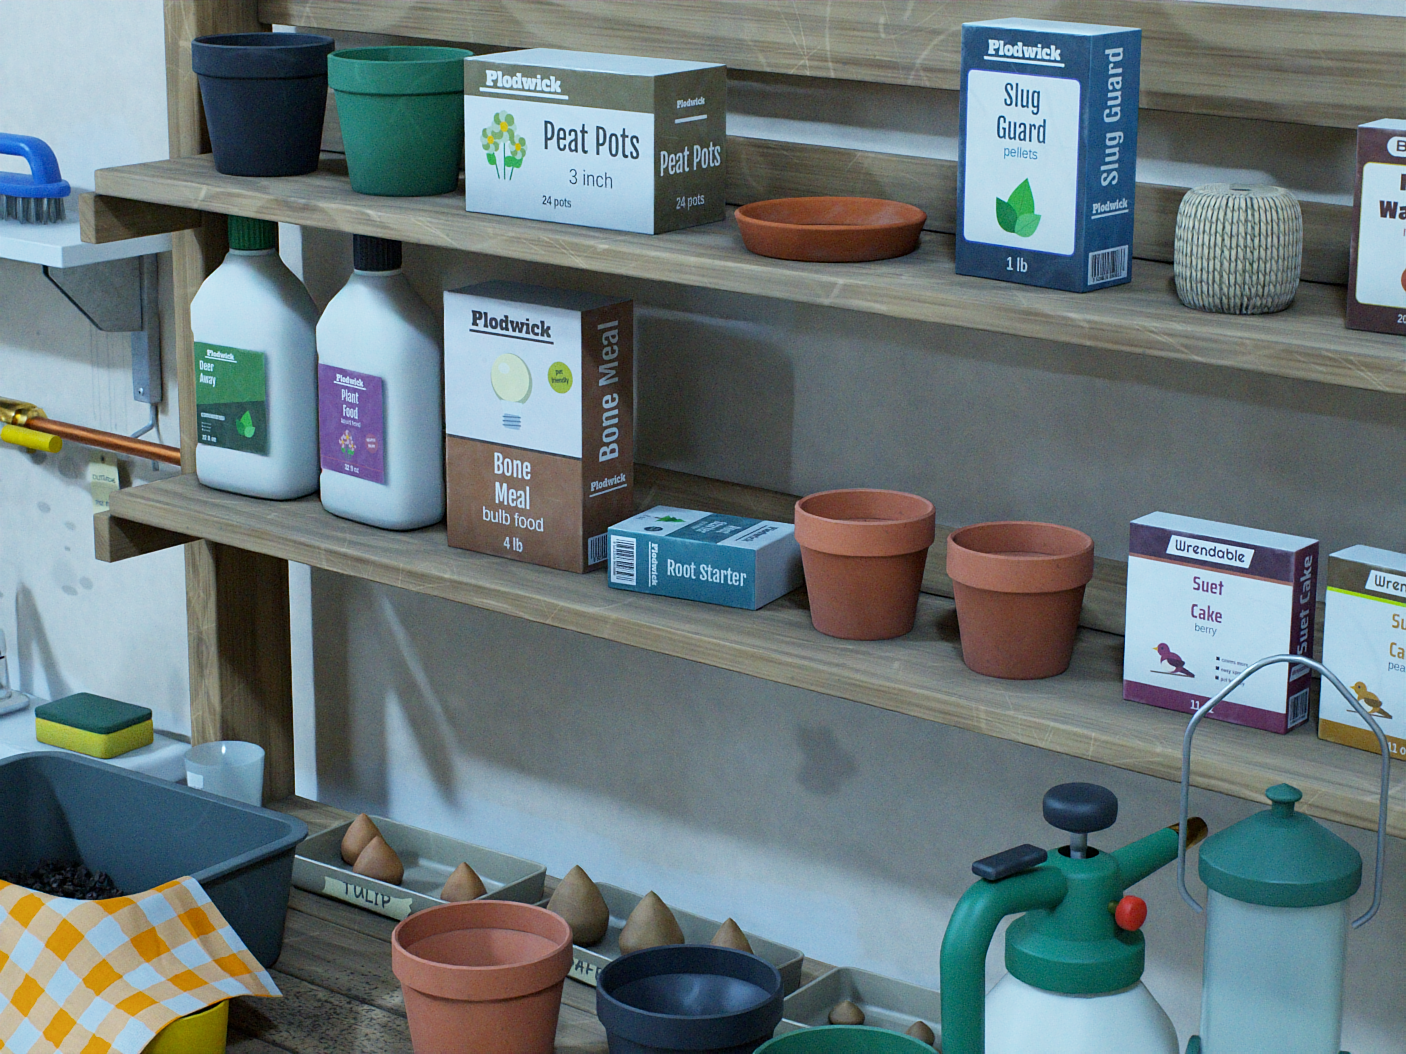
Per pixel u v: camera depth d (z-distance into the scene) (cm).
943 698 198.8
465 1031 208.6
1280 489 207.2
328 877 246.2
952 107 218.0
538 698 255.7
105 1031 210.0
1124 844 220.9
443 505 238.8
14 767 247.9
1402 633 185.1
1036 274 194.8
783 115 227.6
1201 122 205.5
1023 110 193.1
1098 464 216.0
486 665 258.8
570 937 211.9
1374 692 187.3
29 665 299.1
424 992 208.2
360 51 233.9
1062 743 193.5
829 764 237.0
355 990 230.1
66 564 292.3
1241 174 204.4
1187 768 165.4
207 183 235.1
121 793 245.0
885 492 215.3
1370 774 184.5
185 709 285.2
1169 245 202.9
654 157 211.8
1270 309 186.6
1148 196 203.2
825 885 239.7
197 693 264.3
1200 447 210.5
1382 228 179.6
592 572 226.5
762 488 230.6
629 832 252.0
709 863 247.1
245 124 236.7
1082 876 178.7
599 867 255.0
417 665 264.2
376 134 227.4
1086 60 189.2
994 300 190.5
